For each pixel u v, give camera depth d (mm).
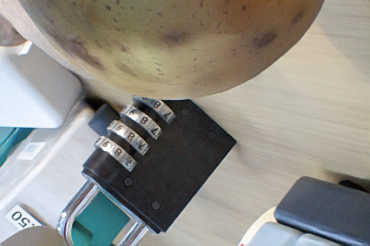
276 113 382
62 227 436
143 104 442
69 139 554
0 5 395
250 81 371
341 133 351
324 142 372
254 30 186
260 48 191
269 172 462
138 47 185
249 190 518
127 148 438
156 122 442
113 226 915
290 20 189
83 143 556
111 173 436
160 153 443
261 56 195
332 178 403
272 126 400
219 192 571
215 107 432
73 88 561
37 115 559
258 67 200
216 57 187
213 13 178
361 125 331
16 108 564
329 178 406
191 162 447
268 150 432
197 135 448
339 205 367
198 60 187
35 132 654
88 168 437
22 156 622
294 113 368
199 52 185
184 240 815
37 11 196
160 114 440
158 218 443
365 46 277
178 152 445
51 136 587
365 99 310
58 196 557
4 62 524
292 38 197
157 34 181
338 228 359
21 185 559
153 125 439
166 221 444
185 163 446
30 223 567
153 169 442
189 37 182
